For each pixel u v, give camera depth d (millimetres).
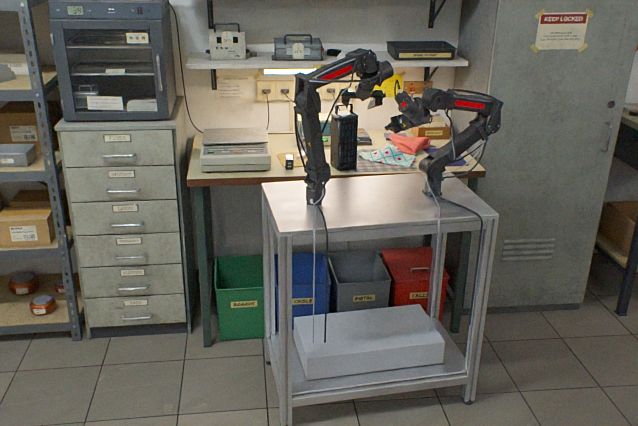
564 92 2720
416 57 2815
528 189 2881
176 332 2960
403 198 2348
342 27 2961
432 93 2208
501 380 2692
